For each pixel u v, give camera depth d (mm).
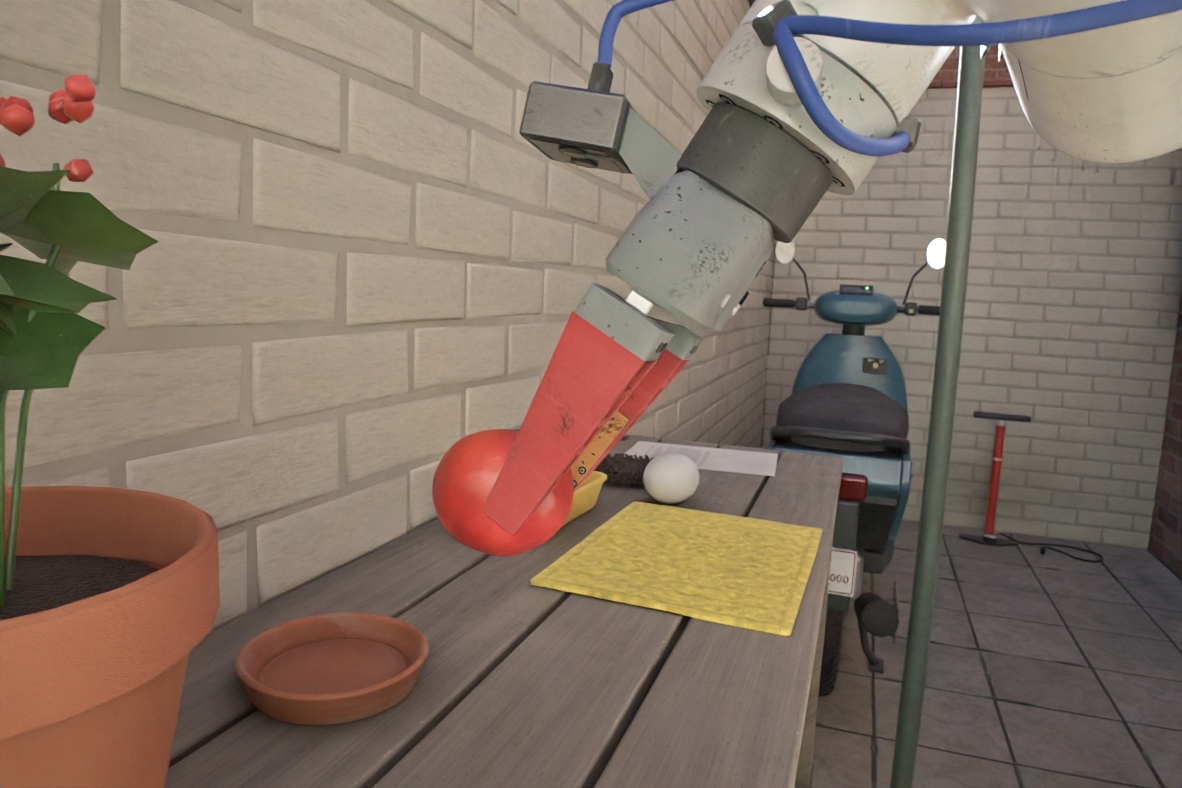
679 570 707
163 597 247
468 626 580
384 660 505
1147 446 3229
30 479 425
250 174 564
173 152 497
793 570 719
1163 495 3151
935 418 1338
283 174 592
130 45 457
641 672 520
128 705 247
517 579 680
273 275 593
